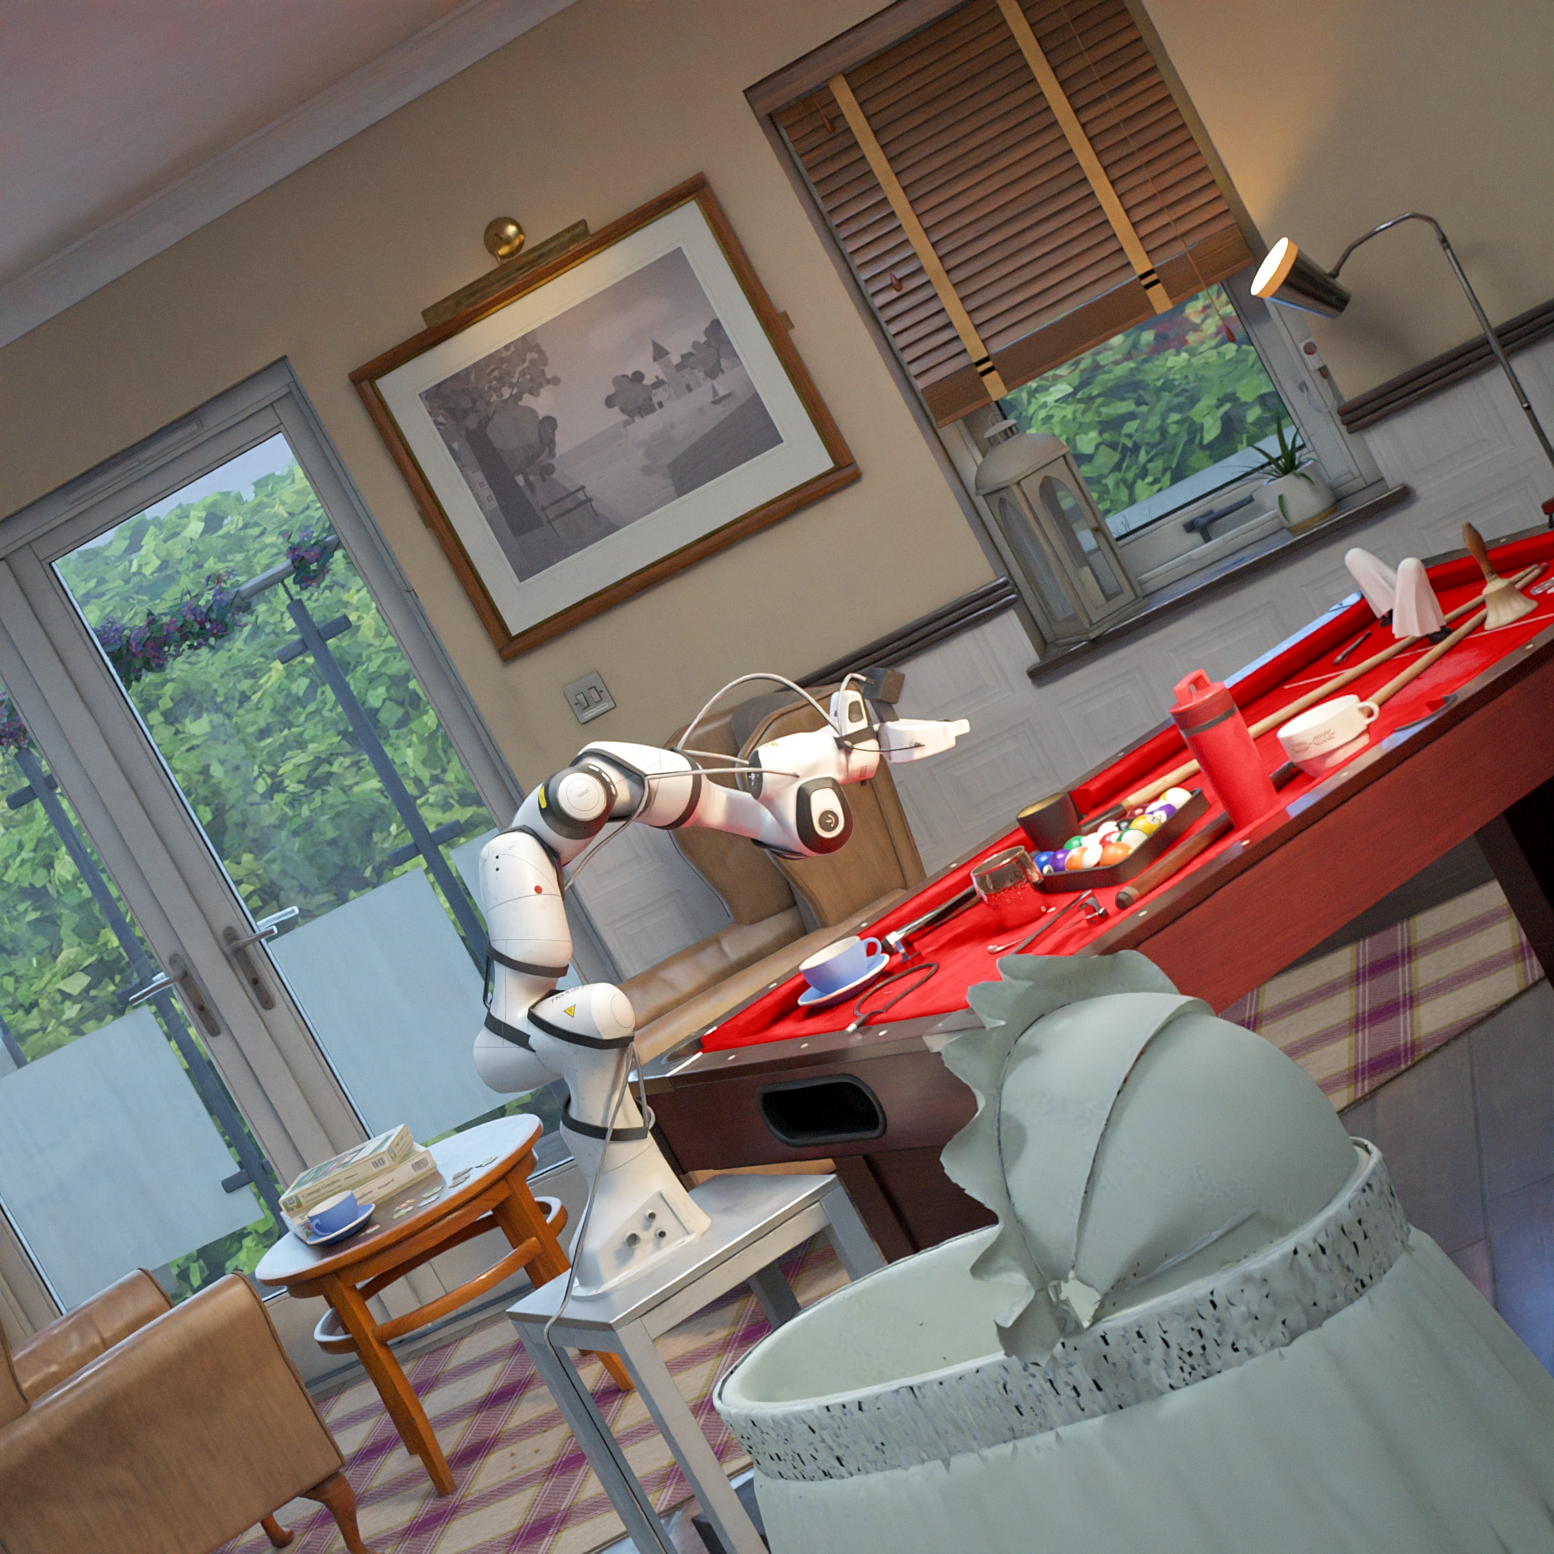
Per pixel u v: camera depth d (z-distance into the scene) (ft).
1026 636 23.942
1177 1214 11.475
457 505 24.777
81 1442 21.276
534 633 24.816
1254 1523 11.538
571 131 23.884
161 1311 23.362
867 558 24.102
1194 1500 11.645
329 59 22.427
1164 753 18.994
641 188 23.856
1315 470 23.291
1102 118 23.067
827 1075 16.230
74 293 25.143
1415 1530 11.404
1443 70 22.253
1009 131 23.259
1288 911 15.552
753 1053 16.879
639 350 24.124
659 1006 23.943
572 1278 16.446
